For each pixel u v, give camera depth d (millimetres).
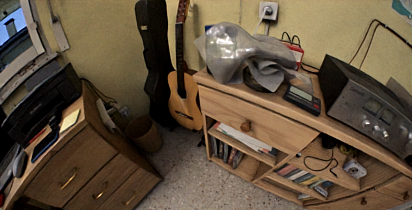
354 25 180
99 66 579
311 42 356
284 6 337
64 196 144
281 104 229
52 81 193
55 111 205
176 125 1119
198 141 976
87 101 351
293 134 235
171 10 680
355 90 115
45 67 237
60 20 236
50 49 265
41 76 224
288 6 327
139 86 931
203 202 605
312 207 361
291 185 407
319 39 324
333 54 312
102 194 269
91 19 398
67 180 167
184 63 693
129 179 421
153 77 761
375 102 90
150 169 639
